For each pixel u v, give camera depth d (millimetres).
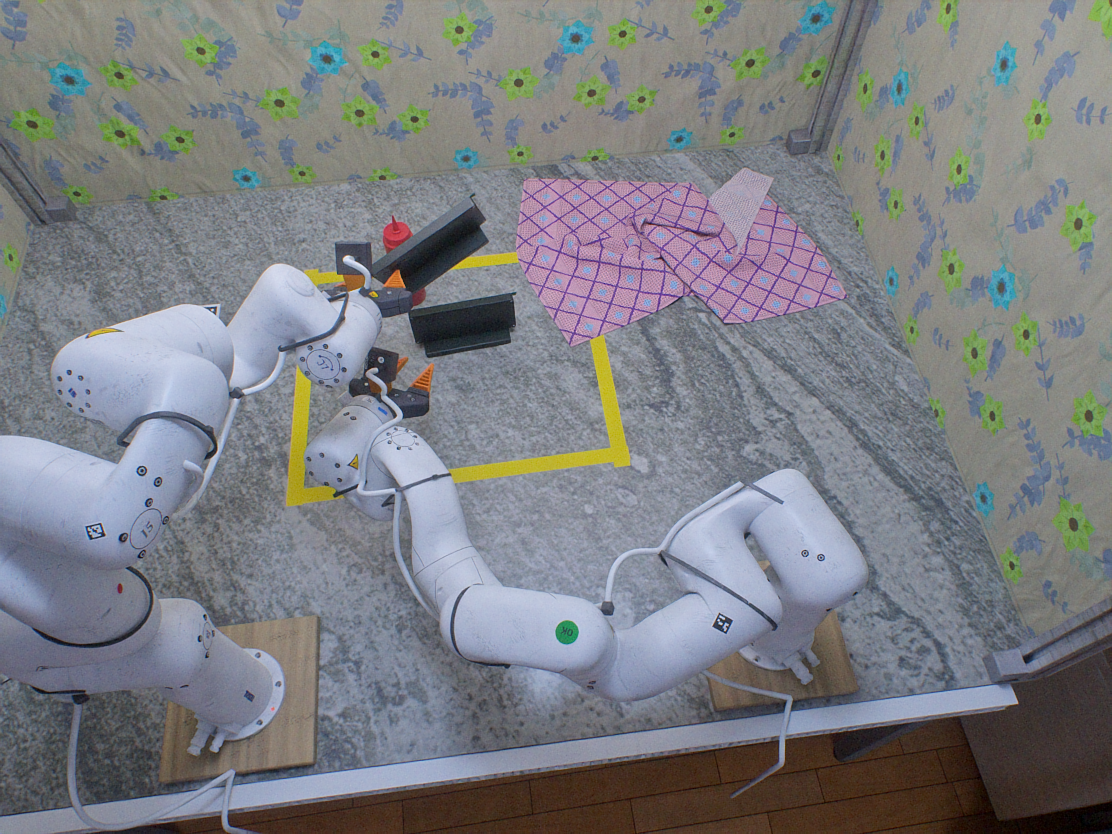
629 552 946
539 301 1521
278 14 1358
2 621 768
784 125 1693
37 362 1457
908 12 1334
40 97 1433
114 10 1318
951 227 1277
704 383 1426
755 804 1884
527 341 1474
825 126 1670
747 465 1344
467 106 1558
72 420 1395
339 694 1161
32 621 701
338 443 1063
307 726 1122
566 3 1404
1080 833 1850
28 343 1479
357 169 1654
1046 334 1080
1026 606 1191
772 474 974
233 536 1285
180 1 1319
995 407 1213
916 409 1397
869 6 1437
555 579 1246
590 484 1328
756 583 924
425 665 1181
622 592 1235
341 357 944
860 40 1494
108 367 679
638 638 939
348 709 1151
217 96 1474
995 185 1154
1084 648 1019
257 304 918
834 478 1331
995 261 1174
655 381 1429
